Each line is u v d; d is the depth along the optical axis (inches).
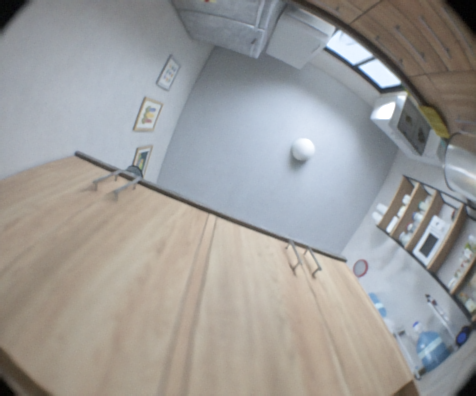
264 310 15.07
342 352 11.80
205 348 9.63
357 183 88.69
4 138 7.73
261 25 25.34
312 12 16.36
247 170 86.82
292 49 45.29
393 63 17.95
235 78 70.64
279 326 13.70
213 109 76.19
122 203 20.45
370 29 13.80
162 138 69.94
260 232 30.23
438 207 44.38
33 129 12.60
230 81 71.20
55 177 16.75
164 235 19.16
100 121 28.38
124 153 45.18
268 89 72.54
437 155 43.21
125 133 40.79
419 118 44.72
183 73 54.21
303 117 77.10
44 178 15.12
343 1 11.00
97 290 9.52
